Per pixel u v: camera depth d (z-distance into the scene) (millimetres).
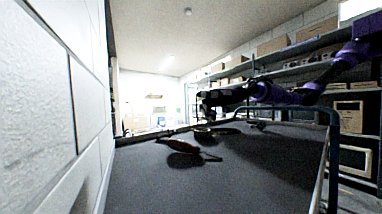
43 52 136
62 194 155
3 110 86
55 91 157
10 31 95
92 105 340
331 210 414
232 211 124
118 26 1821
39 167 118
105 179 163
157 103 4673
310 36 1304
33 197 108
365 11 1255
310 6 1553
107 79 749
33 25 122
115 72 2798
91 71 353
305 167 199
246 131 460
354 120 1078
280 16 1730
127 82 3989
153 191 157
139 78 4231
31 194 106
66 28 199
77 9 258
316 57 1291
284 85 1926
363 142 1302
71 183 182
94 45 422
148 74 4433
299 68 1431
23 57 107
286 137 365
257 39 2259
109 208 133
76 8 252
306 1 1472
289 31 1823
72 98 211
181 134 451
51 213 130
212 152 276
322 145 290
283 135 388
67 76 195
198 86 4111
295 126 507
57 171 149
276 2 1478
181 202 138
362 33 590
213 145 321
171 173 197
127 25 1808
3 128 85
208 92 459
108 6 1361
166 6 1486
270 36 2060
